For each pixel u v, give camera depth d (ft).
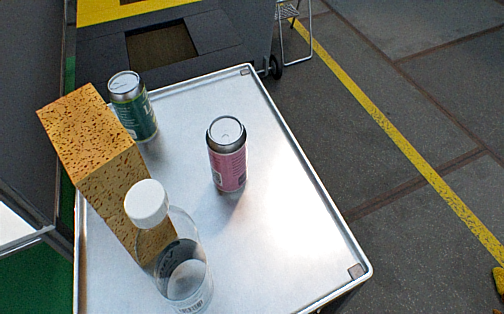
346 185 5.860
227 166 1.366
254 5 6.355
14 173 2.102
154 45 3.324
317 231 1.435
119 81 1.572
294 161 1.700
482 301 4.547
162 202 0.703
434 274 4.798
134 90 1.536
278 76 7.621
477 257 4.964
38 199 2.327
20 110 2.448
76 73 2.436
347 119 7.001
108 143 0.931
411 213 5.473
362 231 5.261
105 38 2.769
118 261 1.351
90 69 2.469
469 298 4.574
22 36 2.908
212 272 1.318
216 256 1.362
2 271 4.102
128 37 3.141
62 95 3.730
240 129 1.348
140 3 3.205
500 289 4.542
